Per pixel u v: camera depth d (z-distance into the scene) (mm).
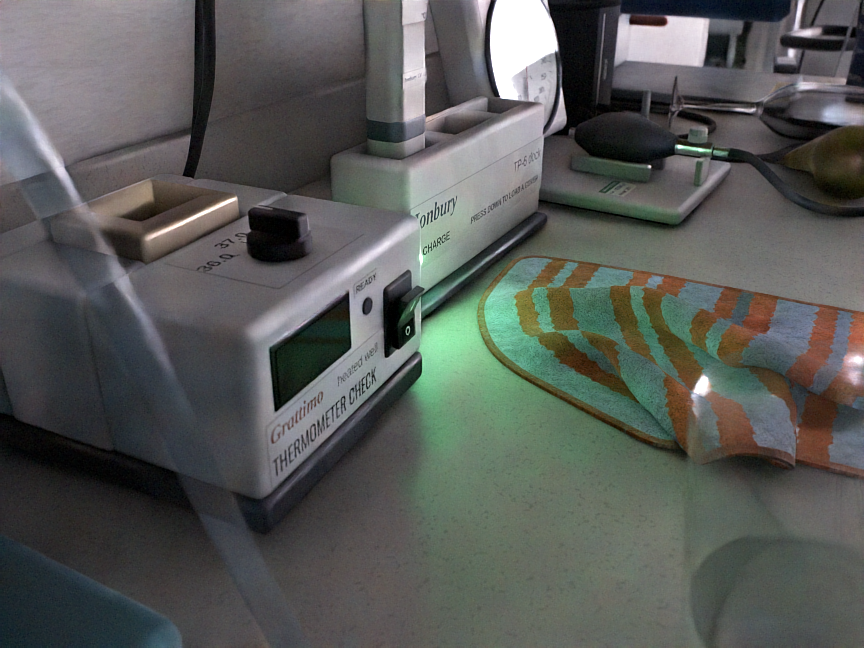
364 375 372
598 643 286
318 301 324
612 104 1014
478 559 322
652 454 384
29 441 368
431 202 487
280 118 689
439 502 352
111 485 361
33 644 247
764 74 1133
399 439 393
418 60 467
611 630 291
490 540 332
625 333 486
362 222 385
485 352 469
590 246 614
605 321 493
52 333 330
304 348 319
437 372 449
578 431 400
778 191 733
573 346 445
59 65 523
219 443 313
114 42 556
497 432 399
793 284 555
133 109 583
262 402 302
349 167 474
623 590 308
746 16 1021
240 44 665
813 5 4043
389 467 374
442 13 683
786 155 792
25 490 358
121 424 334
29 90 508
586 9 846
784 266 582
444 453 384
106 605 261
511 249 595
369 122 473
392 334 386
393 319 384
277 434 315
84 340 323
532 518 344
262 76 697
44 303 324
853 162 672
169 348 303
